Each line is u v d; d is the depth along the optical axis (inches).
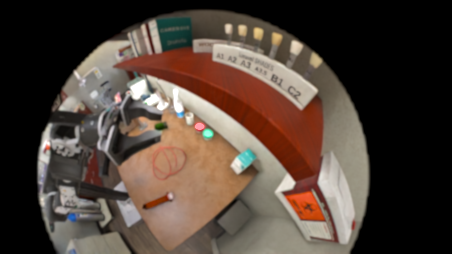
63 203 4.14
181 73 2.29
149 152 18.99
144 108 5.33
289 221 16.60
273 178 15.41
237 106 1.98
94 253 17.92
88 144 3.64
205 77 2.05
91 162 45.14
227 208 36.82
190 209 16.01
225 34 3.68
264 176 17.34
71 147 2.69
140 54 6.09
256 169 17.94
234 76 2.14
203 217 15.65
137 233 44.17
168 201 16.34
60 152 2.24
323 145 5.22
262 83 2.12
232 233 30.54
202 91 2.40
